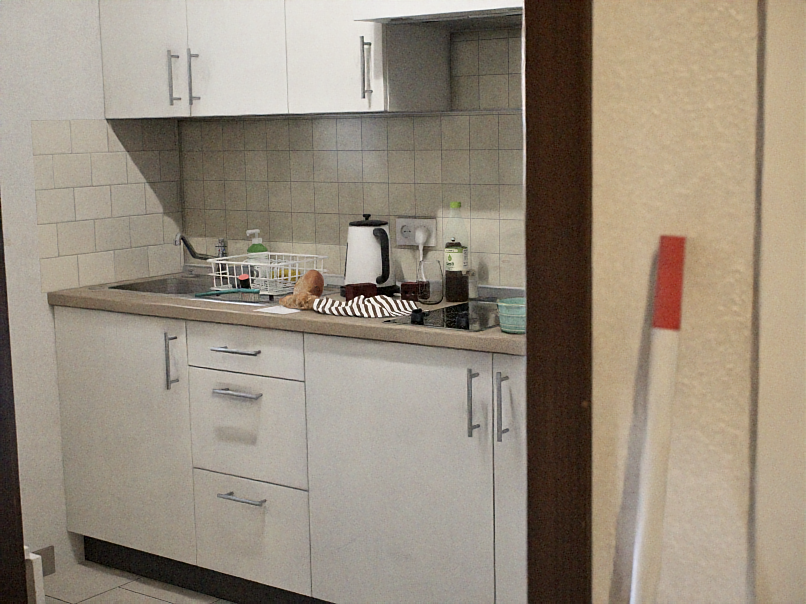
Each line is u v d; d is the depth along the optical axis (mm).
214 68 3759
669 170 1073
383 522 3266
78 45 3976
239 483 3566
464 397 3061
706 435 1084
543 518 1177
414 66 3503
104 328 3829
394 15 3185
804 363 1008
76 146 3997
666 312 1057
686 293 1078
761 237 1032
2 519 1884
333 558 3388
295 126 4022
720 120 1040
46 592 3864
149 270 4284
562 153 1115
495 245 3629
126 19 3958
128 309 3723
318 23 3500
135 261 4230
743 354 1055
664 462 1061
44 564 3999
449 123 3669
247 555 3585
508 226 3594
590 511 1156
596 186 1116
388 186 3831
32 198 3875
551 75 1112
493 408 3021
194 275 4250
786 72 987
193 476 3677
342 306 3435
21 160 3832
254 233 4189
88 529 4003
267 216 4144
